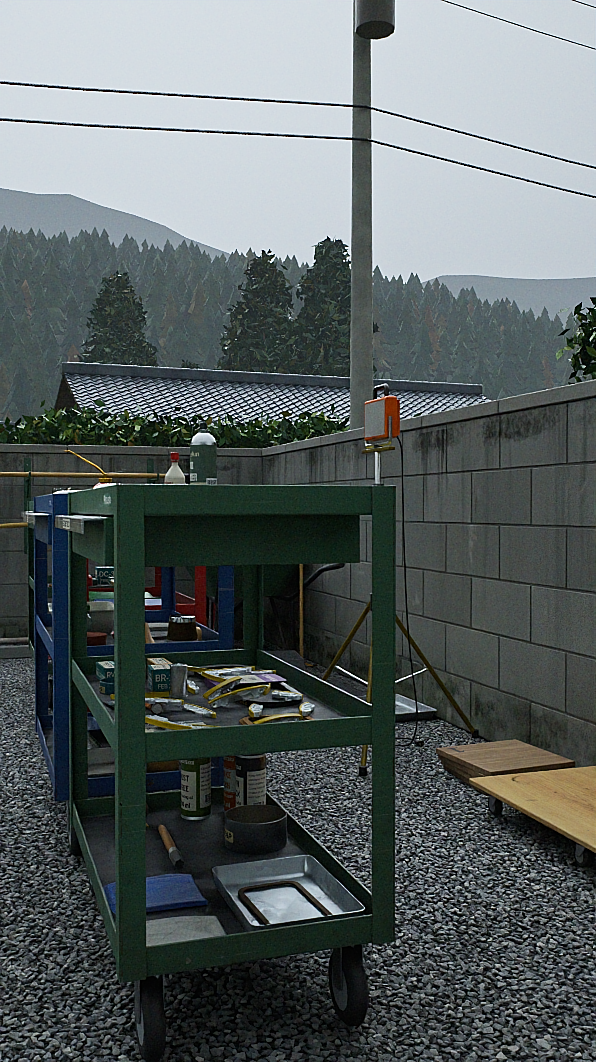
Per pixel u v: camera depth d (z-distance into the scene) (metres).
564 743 2.991
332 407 13.907
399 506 4.138
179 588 5.950
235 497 1.420
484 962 1.765
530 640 3.174
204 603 3.258
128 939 1.380
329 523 1.582
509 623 3.293
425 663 3.411
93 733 2.787
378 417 3.303
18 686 4.510
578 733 2.921
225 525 1.528
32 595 4.642
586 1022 1.566
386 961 1.776
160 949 1.399
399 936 1.880
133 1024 1.564
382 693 1.495
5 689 4.438
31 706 4.046
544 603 3.090
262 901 1.649
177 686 1.815
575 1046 1.495
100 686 1.882
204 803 2.089
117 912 1.389
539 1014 1.587
